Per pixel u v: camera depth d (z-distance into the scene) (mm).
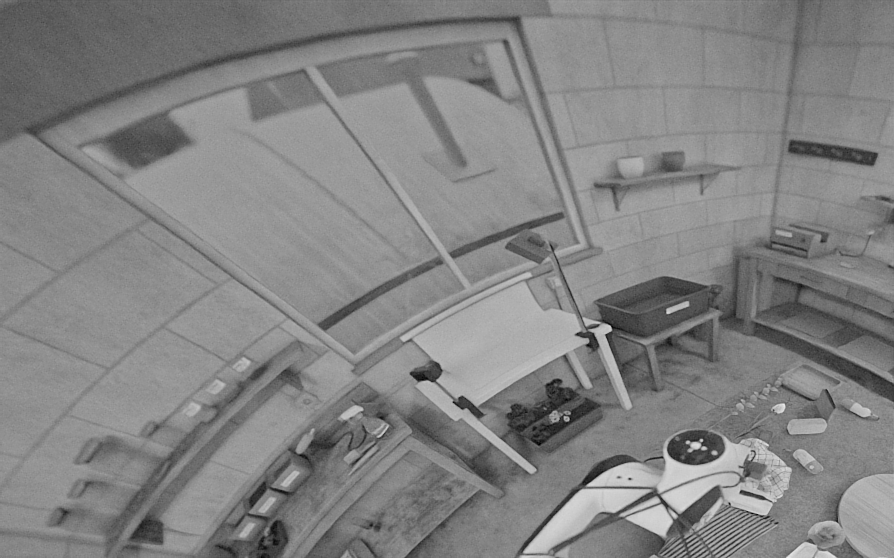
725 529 799
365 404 1025
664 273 1523
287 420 831
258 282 404
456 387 1195
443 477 1709
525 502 1896
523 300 1174
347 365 867
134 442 403
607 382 2121
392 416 1051
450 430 1649
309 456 1023
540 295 1222
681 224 1175
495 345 1260
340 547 1579
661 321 1512
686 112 524
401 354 1021
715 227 1296
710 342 1940
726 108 545
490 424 1848
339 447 1025
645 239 1185
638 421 2026
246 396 557
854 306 1895
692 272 1626
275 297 474
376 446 987
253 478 858
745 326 2144
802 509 927
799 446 977
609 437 1998
